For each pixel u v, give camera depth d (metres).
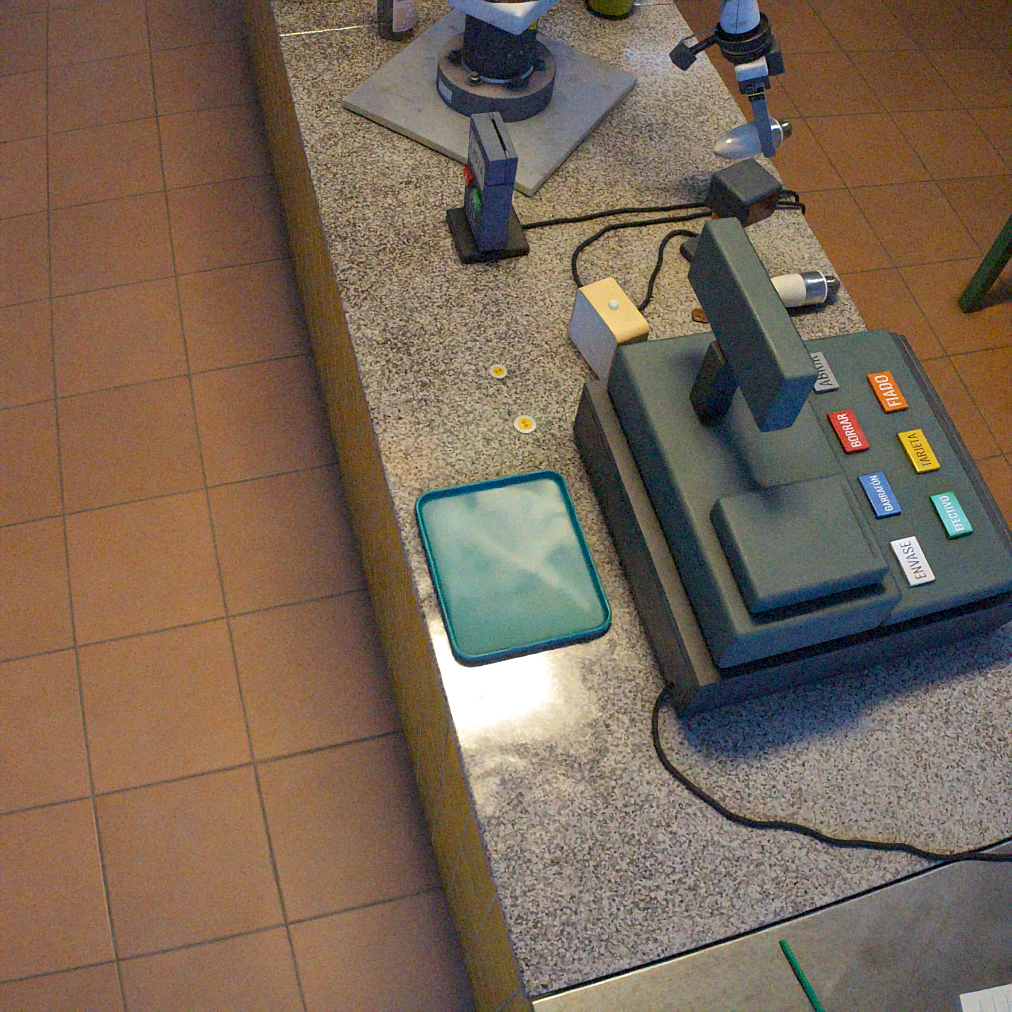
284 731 1.969
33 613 2.028
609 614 1.124
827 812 1.051
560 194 1.454
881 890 1.015
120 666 1.996
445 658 1.095
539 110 1.510
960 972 0.977
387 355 1.283
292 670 2.032
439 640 1.105
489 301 1.342
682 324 1.357
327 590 2.125
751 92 1.289
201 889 1.805
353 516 2.148
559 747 1.060
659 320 1.356
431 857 1.881
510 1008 1.308
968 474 1.166
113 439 2.248
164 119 2.770
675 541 1.052
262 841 1.861
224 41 2.963
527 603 1.132
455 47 1.485
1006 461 2.474
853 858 1.029
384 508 1.559
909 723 1.109
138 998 1.696
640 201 1.464
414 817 1.915
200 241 2.556
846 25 3.337
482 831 1.010
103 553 2.111
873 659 1.108
